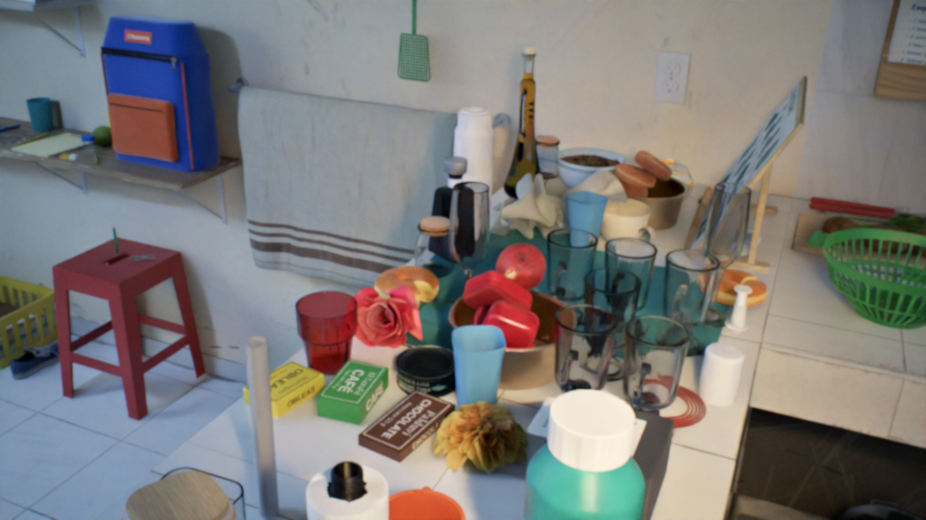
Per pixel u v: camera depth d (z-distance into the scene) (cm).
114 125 232.6
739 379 108.6
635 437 90.0
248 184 233.5
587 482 60.6
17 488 227.3
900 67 163.7
